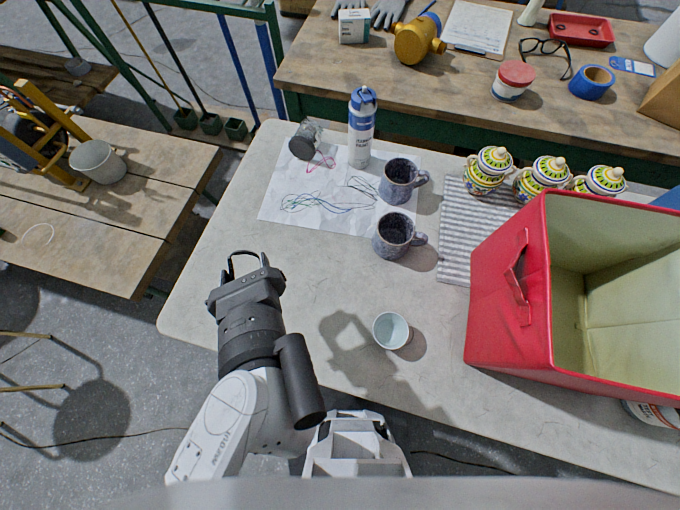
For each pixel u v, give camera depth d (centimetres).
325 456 43.3
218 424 24.7
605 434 54.0
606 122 79.6
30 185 95.6
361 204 75.5
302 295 65.4
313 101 96.3
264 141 84.9
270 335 33.2
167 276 125.5
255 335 32.5
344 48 93.8
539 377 45.5
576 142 79.2
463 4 103.8
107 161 89.4
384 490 10.6
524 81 76.4
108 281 81.5
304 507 7.9
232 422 24.2
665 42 86.4
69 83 163.6
